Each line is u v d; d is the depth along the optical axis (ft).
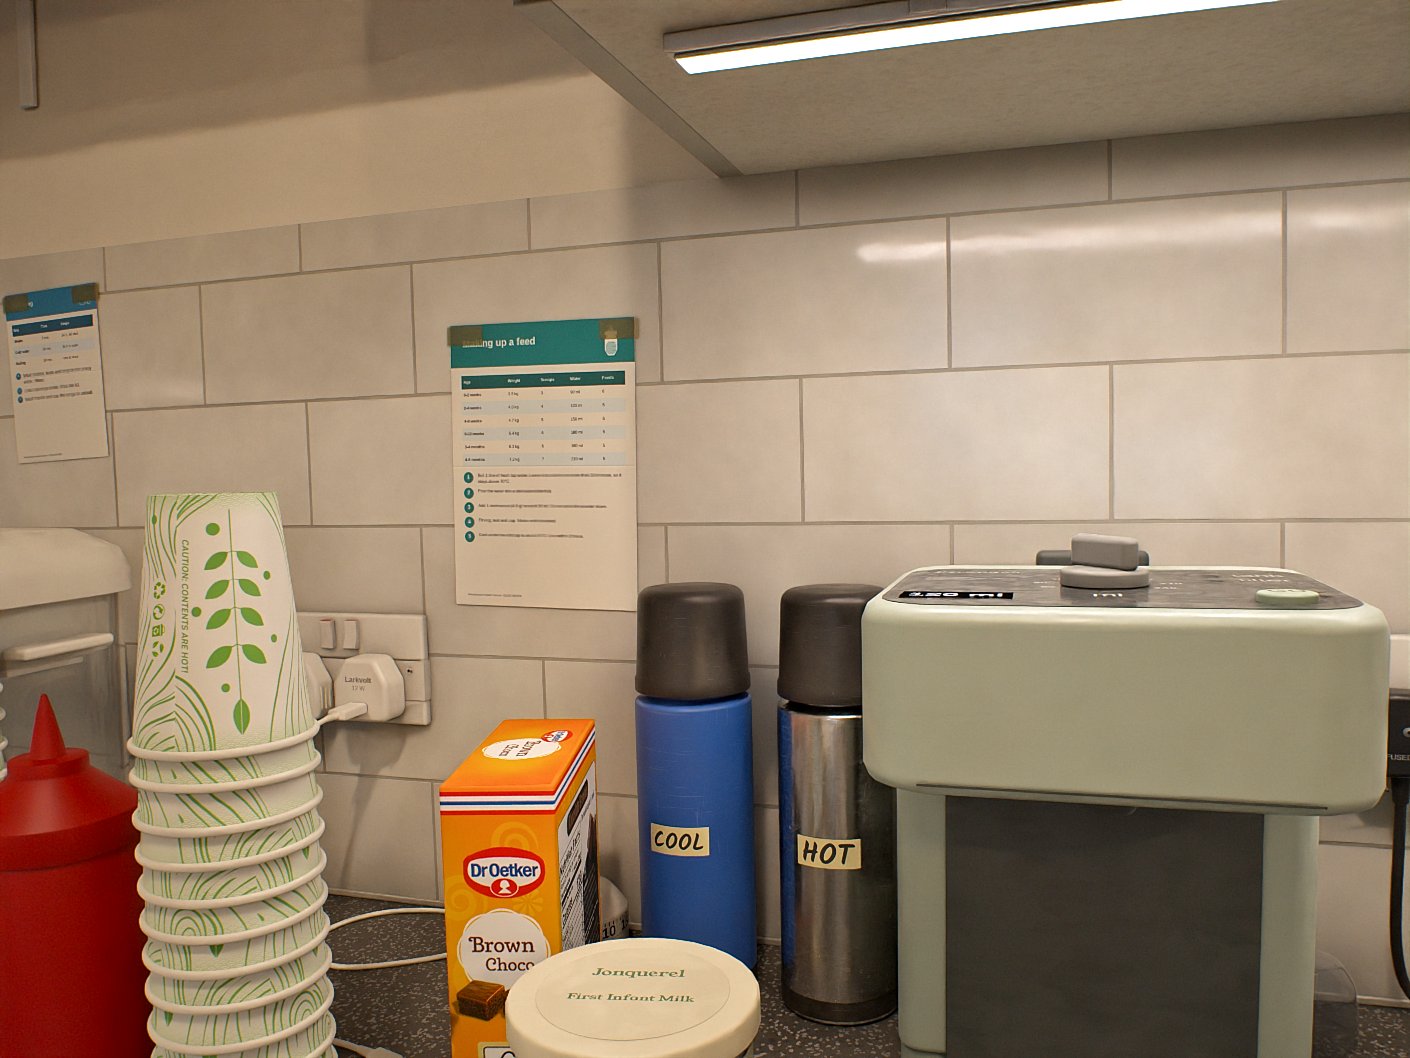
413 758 2.808
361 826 2.872
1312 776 1.210
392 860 2.851
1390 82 1.880
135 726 1.513
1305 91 1.927
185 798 1.479
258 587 1.521
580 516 2.616
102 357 3.019
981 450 2.333
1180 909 1.615
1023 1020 1.696
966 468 2.345
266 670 1.520
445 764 2.781
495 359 2.653
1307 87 1.906
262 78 2.838
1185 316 2.195
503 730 2.236
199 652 1.475
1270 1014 1.591
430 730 2.787
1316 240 2.113
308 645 2.845
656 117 2.022
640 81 1.833
